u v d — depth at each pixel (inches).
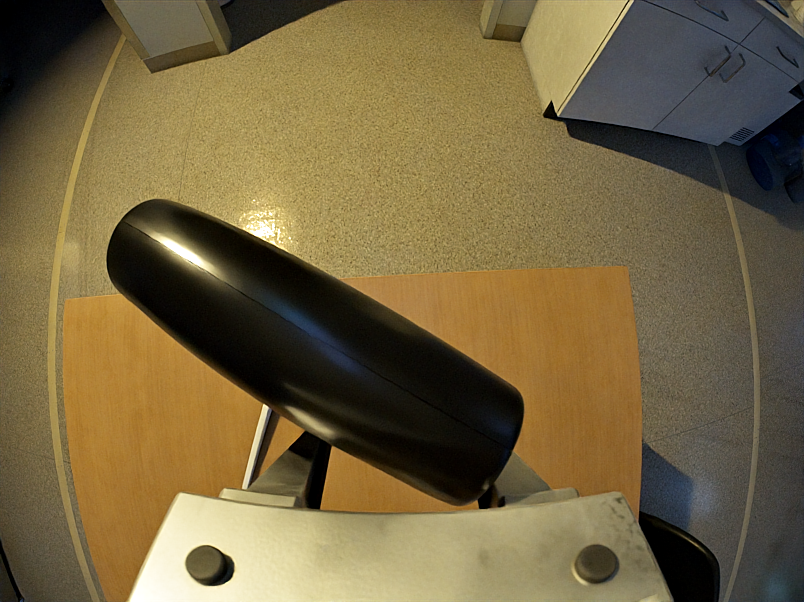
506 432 2.74
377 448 2.63
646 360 46.56
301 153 49.57
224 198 48.15
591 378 17.05
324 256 47.27
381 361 2.62
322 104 51.05
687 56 30.82
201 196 48.11
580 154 51.35
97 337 16.42
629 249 49.14
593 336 17.40
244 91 51.24
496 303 17.48
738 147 54.71
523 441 16.47
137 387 16.14
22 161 48.66
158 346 16.54
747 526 41.90
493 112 51.84
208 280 2.69
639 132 52.94
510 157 50.62
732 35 24.51
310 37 53.47
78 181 48.09
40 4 59.41
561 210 49.59
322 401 2.57
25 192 47.55
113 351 16.36
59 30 55.60
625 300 17.77
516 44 54.78
